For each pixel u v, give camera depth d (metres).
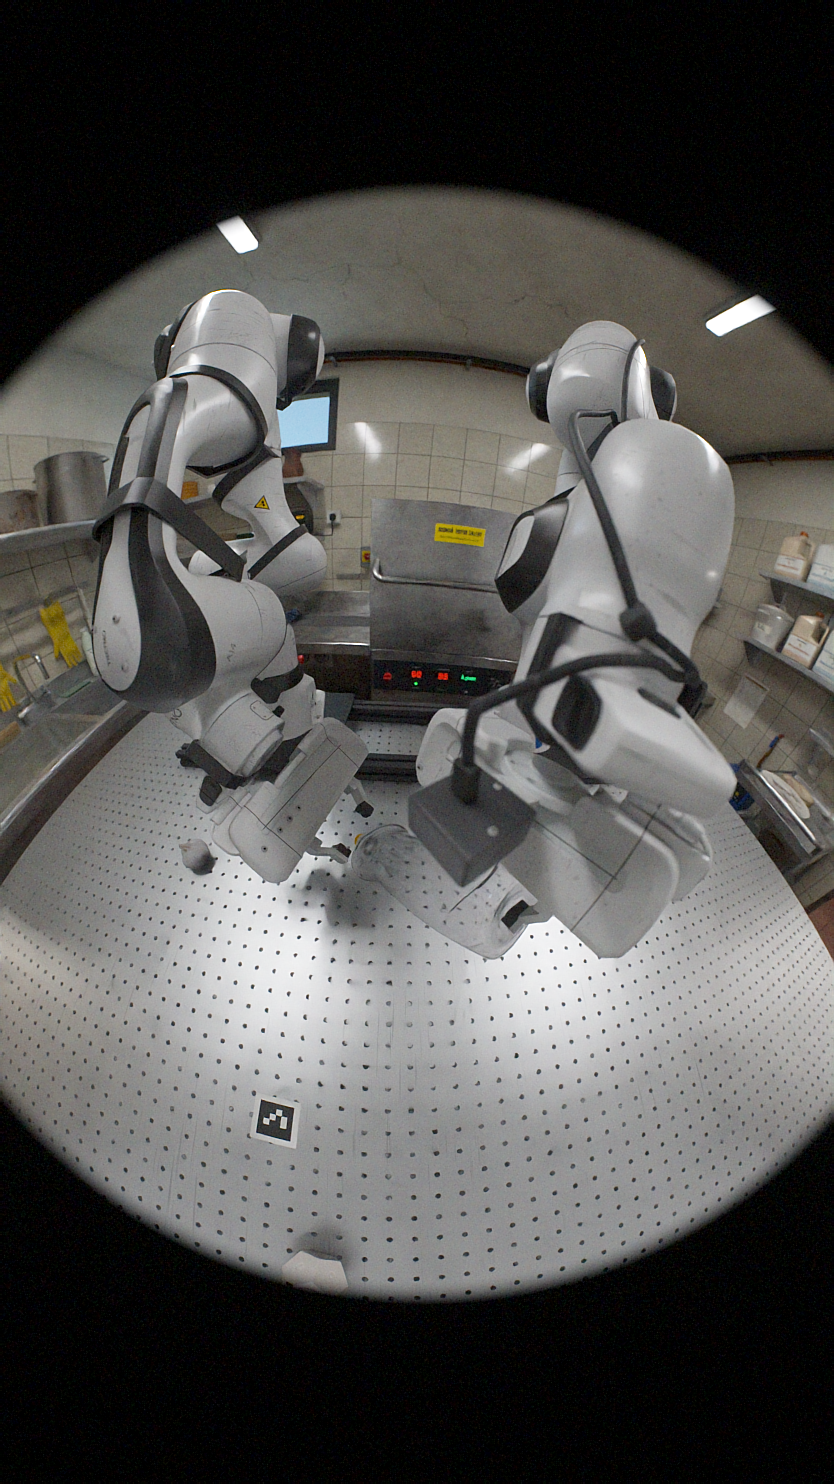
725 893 0.354
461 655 1.274
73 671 0.789
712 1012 0.201
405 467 1.258
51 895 0.221
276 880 0.218
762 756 1.025
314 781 0.288
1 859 0.252
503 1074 0.195
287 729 0.547
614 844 0.117
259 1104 0.141
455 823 0.108
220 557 0.162
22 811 0.329
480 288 0.337
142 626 0.107
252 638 0.198
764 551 0.840
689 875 0.097
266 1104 0.143
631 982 0.267
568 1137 0.127
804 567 0.565
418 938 0.328
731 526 0.069
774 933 0.263
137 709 0.778
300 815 0.260
